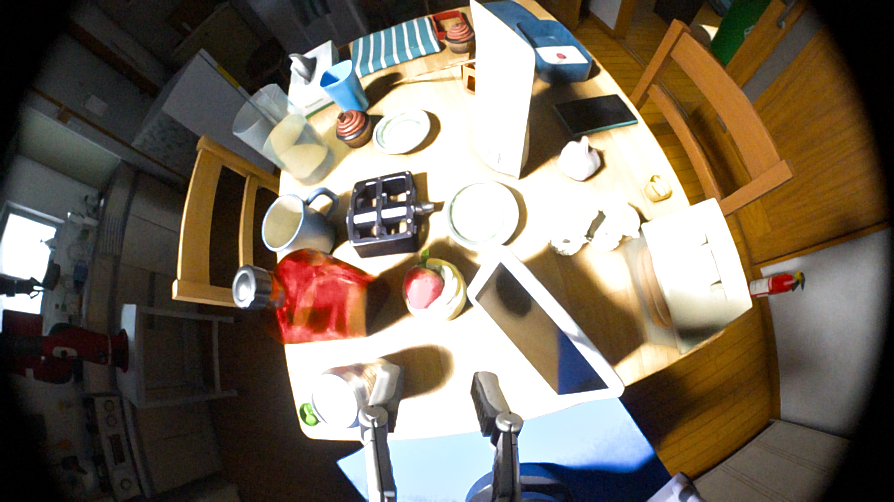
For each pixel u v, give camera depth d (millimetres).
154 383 791
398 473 402
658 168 317
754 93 473
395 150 382
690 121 944
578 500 321
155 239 1056
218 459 1028
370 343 344
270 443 1031
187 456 817
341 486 918
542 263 325
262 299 158
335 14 1140
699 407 687
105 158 680
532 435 379
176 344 1072
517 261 215
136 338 574
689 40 271
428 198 377
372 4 1501
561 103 364
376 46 505
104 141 801
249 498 961
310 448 991
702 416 670
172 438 783
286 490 948
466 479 378
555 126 366
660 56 363
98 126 718
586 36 1256
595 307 298
